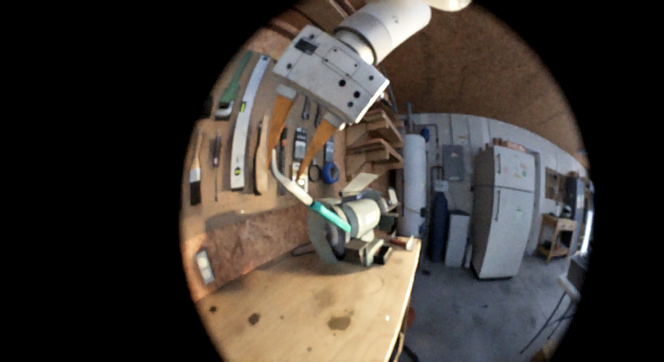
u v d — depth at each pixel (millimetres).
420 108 1714
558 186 811
